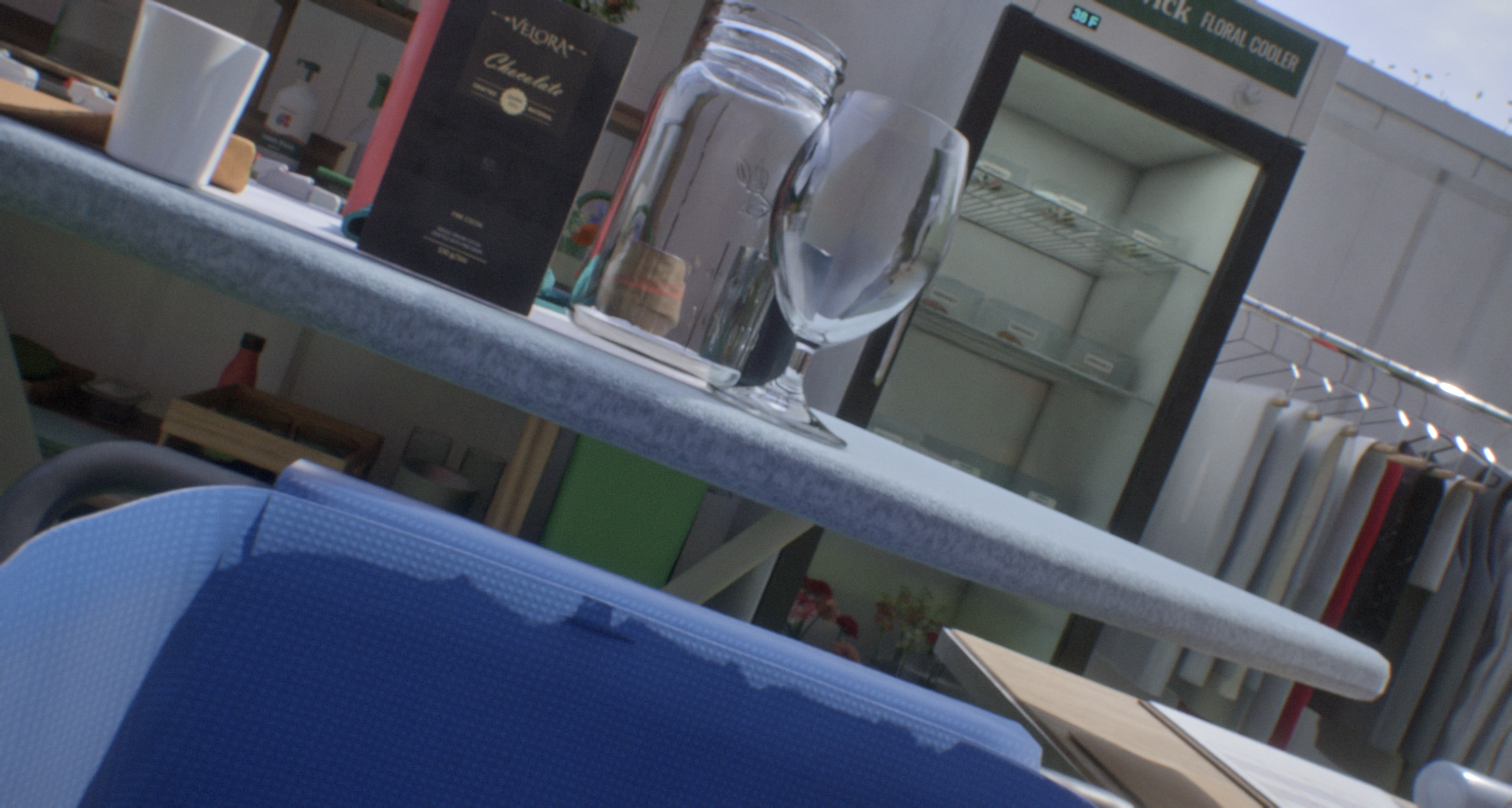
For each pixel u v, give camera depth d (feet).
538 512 8.314
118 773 1.095
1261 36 6.273
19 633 0.865
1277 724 7.378
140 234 1.275
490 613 1.194
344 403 8.055
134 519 0.981
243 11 7.737
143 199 1.276
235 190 1.588
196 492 1.062
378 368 8.067
